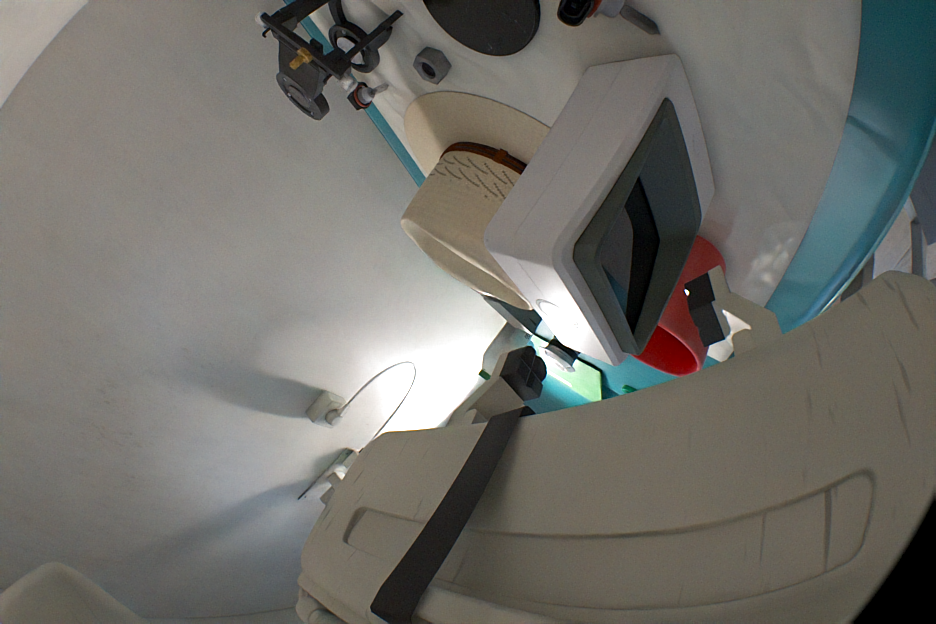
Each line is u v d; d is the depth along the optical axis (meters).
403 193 0.761
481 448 0.091
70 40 0.308
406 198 0.771
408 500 0.095
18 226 0.332
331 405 0.791
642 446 0.057
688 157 0.165
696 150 0.172
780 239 0.167
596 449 0.066
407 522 0.089
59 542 0.420
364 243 0.743
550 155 0.172
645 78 0.155
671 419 0.057
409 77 0.378
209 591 0.825
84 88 0.347
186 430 0.611
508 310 0.760
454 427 0.116
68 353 0.423
